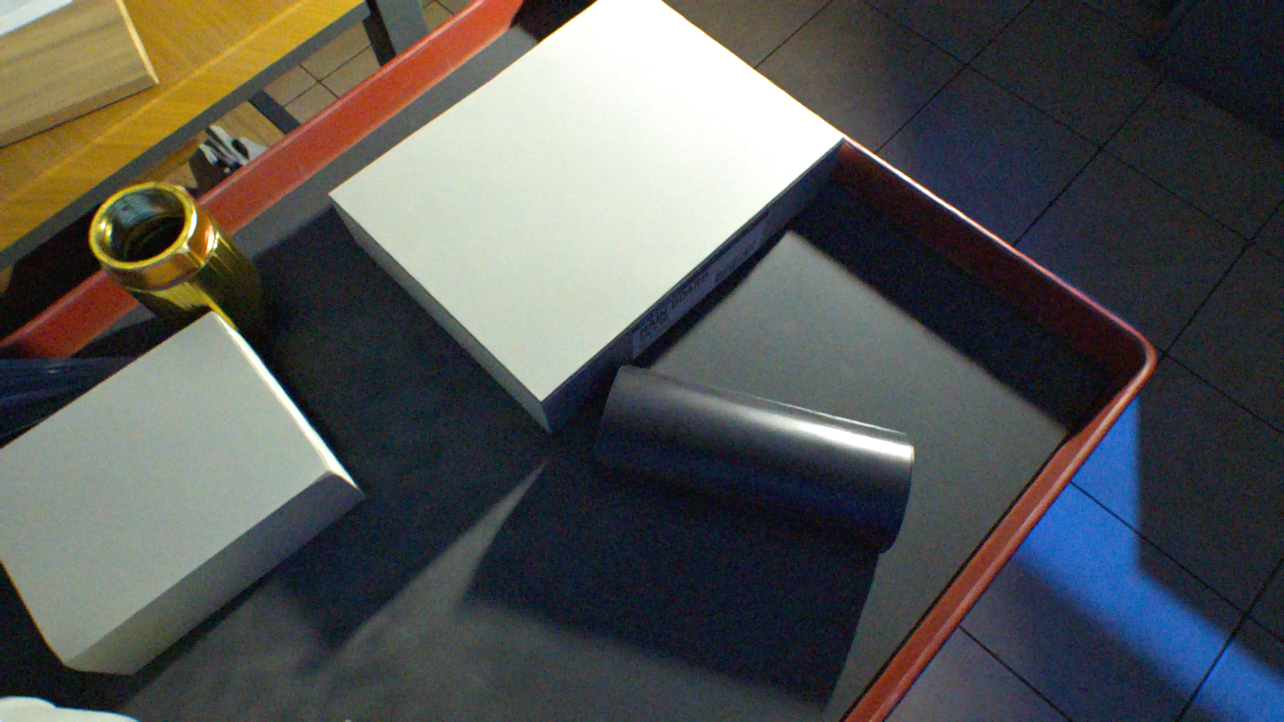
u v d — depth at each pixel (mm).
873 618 410
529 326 421
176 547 370
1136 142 1514
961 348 469
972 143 1516
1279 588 1194
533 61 492
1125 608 1184
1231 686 1141
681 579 418
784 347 470
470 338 427
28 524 375
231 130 1289
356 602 415
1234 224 1442
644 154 465
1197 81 1538
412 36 691
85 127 514
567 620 410
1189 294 1387
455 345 472
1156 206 1458
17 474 384
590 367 420
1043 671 1151
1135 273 1404
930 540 426
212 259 403
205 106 553
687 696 396
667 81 485
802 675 400
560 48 496
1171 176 1484
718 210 449
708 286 472
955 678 1148
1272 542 1220
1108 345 455
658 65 490
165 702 397
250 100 1336
